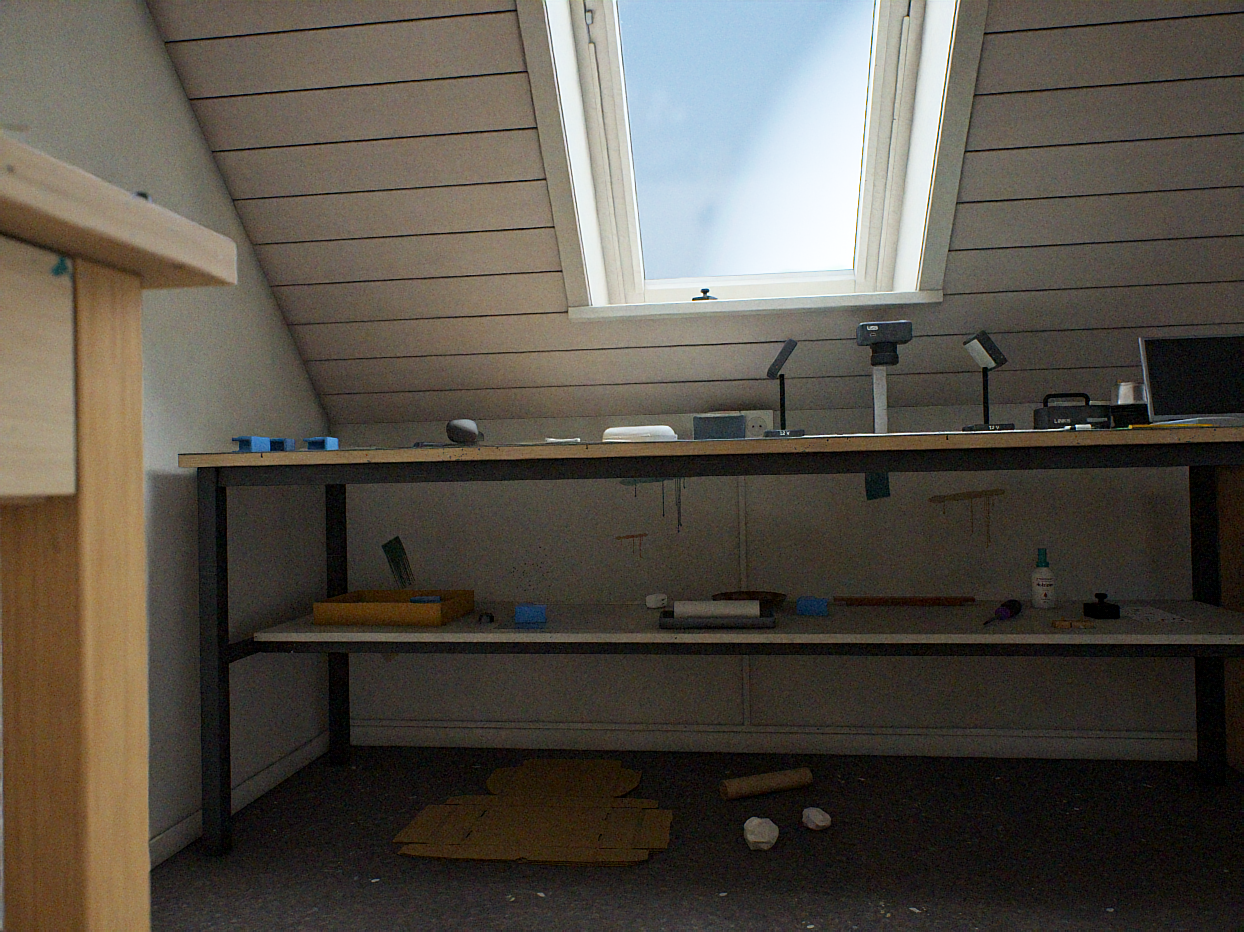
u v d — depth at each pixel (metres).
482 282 2.131
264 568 2.133
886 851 1.708
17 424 0.462
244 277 2.076
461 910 1.510
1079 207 1.884
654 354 2.238
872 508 2.298
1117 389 1.945
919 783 2.075
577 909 1.505
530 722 2.403
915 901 1.507
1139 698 2.209
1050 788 2.025
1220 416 1.754
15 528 0.509
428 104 1.842
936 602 2.051
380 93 1.834
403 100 1.840
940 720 2.270
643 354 2.240
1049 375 2.187
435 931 1.441
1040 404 2.247
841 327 2.138
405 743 2.446
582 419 2.401
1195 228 1.896
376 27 1.744
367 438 2.480
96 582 0.513
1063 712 2.232
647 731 2.360
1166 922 1.421
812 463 1.611
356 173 1.961
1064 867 1.624
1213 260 1.943
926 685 2.276
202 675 1.753
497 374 2.322
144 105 1.735
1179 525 2.201
